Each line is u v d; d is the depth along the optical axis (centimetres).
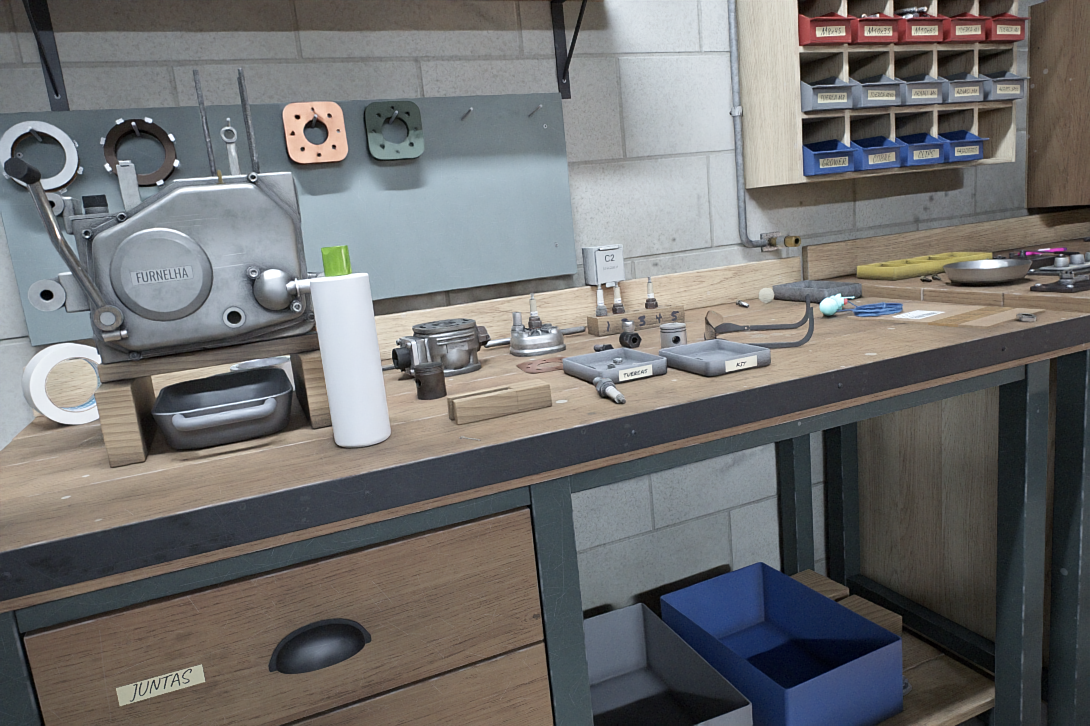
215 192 83.5
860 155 150.9
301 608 77.3
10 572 63.0
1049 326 110.1
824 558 188.2
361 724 81.5
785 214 169.3
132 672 71.8
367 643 80.5
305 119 122.0
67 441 99.1
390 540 80.9
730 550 176.2
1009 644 127.2
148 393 97.9
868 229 179.3
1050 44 186.5
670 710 137.5
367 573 79.5
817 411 95.5
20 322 115.9
